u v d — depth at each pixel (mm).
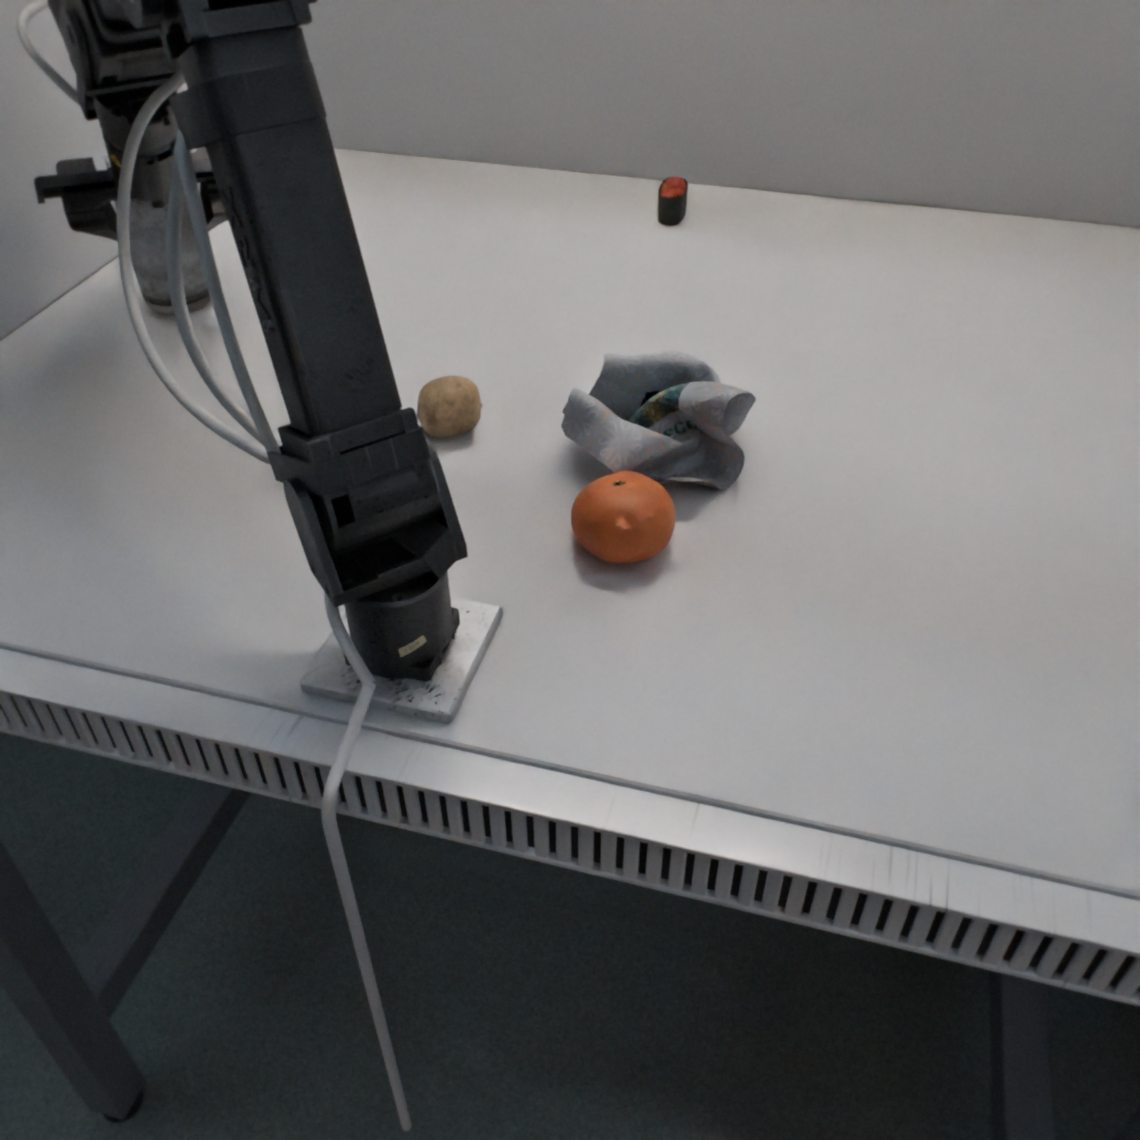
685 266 1049
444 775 580
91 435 828
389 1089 1309
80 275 1027
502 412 850
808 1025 1367
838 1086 1309
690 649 647
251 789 623
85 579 699
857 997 1395
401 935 1466
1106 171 1089
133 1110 1283
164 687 630
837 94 1112
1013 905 518
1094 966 520
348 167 1255
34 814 1622
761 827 553
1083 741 591
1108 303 985
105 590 691
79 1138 1268
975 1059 1333
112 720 619
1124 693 618
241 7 473
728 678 629
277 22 482
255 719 611
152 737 619
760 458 800
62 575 702
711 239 1097
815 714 607
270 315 528
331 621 598
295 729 605
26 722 647
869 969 1425
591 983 1412
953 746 589
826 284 1018
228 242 1097
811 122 1136
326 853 1567
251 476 786
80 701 622
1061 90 1054
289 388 547
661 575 699
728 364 905
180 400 663
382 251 1079
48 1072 1327
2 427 837
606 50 1147
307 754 591
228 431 625
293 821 1610
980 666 635
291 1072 1326
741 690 622
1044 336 939
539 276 1034
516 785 574
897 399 861
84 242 1025
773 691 621
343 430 542
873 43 1073
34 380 891
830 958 1437
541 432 828
